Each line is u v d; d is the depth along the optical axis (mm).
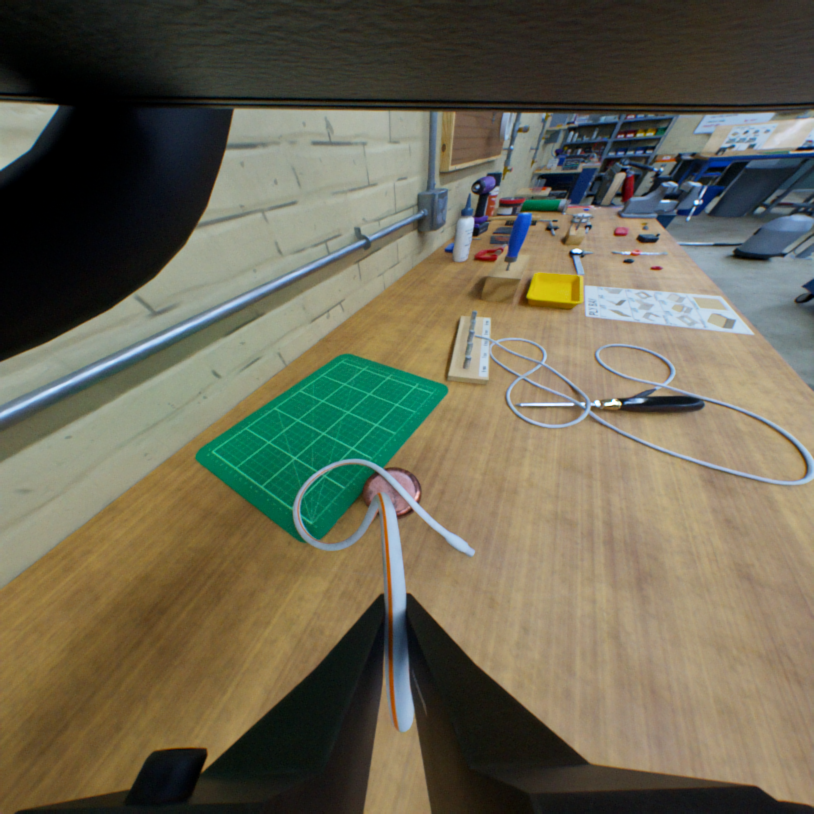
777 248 2507
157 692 175
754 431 298
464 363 379
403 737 156
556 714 159
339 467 291
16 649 195
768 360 386
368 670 54
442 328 507
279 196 325
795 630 180
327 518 251
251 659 184
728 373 370
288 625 197
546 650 179
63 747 160
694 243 3070
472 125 737
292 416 353
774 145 3146
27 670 186
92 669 185
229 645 190
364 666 51
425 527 242
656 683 166
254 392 397
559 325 491
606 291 586
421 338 484
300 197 352
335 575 218
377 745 155
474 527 240
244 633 195
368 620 68
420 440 315
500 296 564
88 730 165
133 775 152
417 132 545
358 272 540
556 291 593
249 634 194
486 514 248
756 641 177
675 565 210
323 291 464
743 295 2125
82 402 231
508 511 248
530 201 1266
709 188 3837
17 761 157
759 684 163
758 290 2175
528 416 333
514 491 262
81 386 208
